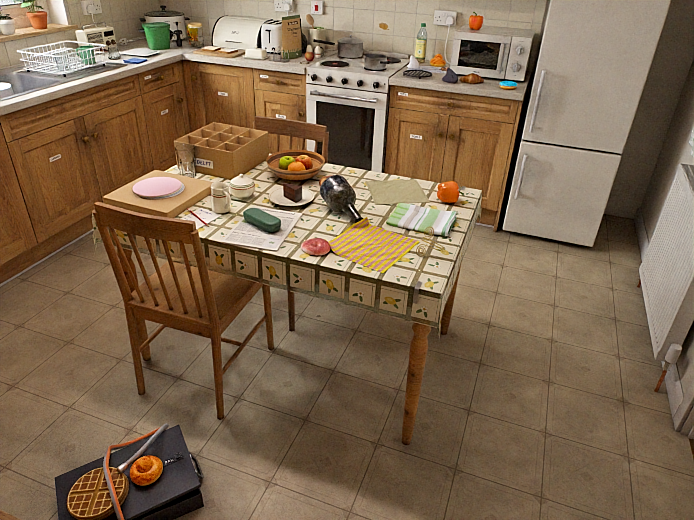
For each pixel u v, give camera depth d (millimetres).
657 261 2580
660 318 2334
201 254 1707
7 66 3151
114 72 3129
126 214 1695
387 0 3601
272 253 1752
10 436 2004
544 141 3078
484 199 3410
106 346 2444
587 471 1948
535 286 2967
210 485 1854
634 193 3637
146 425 2066
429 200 2140
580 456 2003
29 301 2713
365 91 3315
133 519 1739
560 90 2919
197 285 2093
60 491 1723
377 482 1883
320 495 1833
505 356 2466
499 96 3038
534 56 3445
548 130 3041
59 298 2742
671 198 2580
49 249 3067
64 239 3155
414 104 3276
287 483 1869
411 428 1968
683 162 2886
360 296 1696
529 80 3377
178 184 2072
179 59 3627
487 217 3531
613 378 2364
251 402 2182
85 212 3179
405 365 2395
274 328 2589
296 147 3729
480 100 3125
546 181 3184
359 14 3711
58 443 1983
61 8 3445
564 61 2844
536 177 3194
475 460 1974
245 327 2589
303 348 2472
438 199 2145
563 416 2168
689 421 2066
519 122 3267
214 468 1912
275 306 2739
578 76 2854
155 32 3641
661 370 2417
